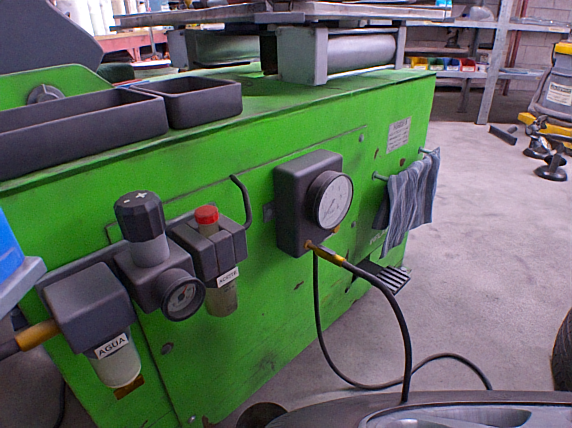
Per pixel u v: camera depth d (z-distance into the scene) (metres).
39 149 0.277
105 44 1.757
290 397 0.704
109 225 0.338
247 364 0.614
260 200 0.487
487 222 1.282
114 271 0.349
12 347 0.260
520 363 0.745
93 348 0.301
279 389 0.721
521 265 1.052
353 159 0.629
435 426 0.384
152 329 0.424
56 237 0.305
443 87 3.795
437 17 0.638
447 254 1.117
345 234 0.710
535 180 1.606
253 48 0.845
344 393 0.708
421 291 0.970
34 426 0.637
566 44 1.816
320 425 0.311
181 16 0.553
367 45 0.577
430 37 3.561
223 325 0.525
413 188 0.722
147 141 0.348
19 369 0.754
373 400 0.472
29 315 0.309
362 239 0.786
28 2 0.344
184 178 0.386
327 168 0.491
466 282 0.995
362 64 0.596
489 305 0.910
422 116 0.794
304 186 0.466
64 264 0.319
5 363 0.766
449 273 1.033
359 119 0.603
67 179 0.295
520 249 1.126
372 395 0.500
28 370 0.753
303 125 0.501
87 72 0.400
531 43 3.489
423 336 0.831
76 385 0.372
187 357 0.490
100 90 0.418
